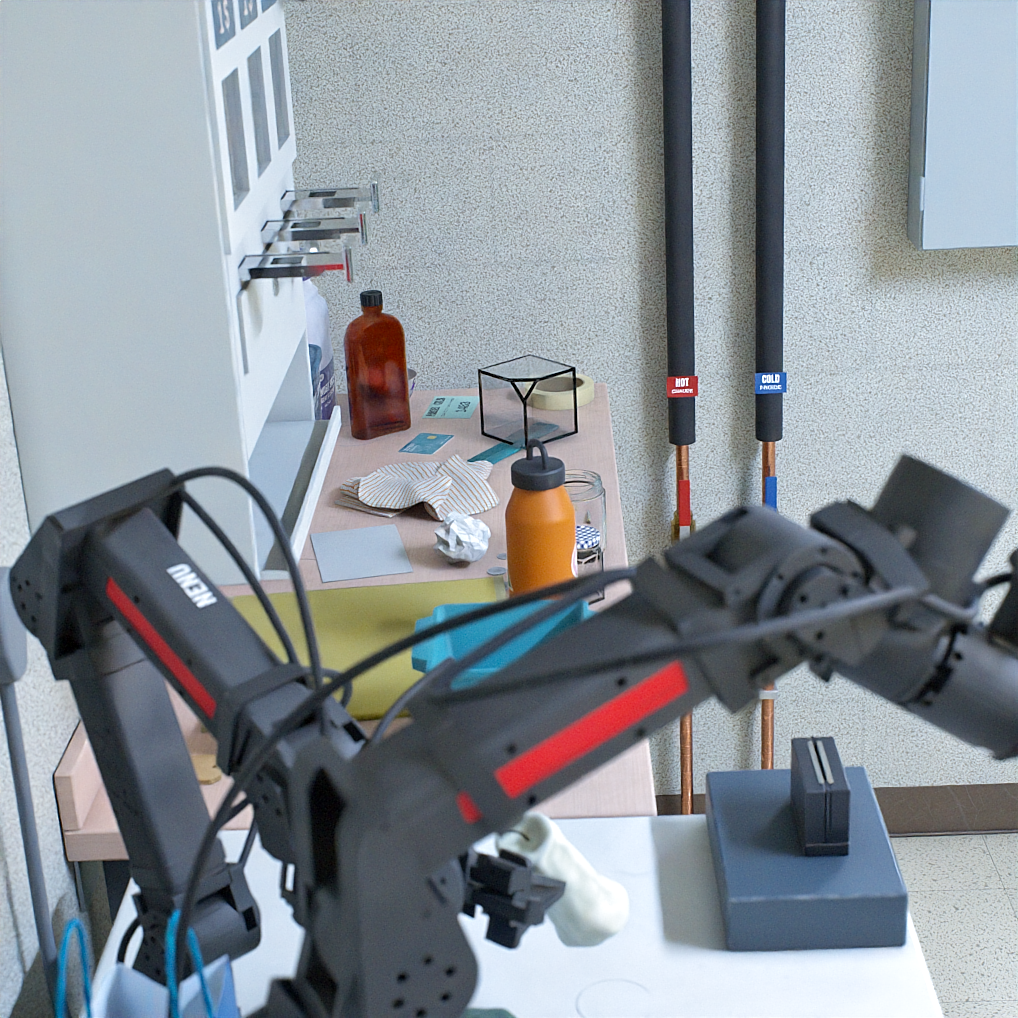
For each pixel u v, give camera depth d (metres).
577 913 1.286
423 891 0.800
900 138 2.824
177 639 1.160
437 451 2.614
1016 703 0.912
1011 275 2.901
